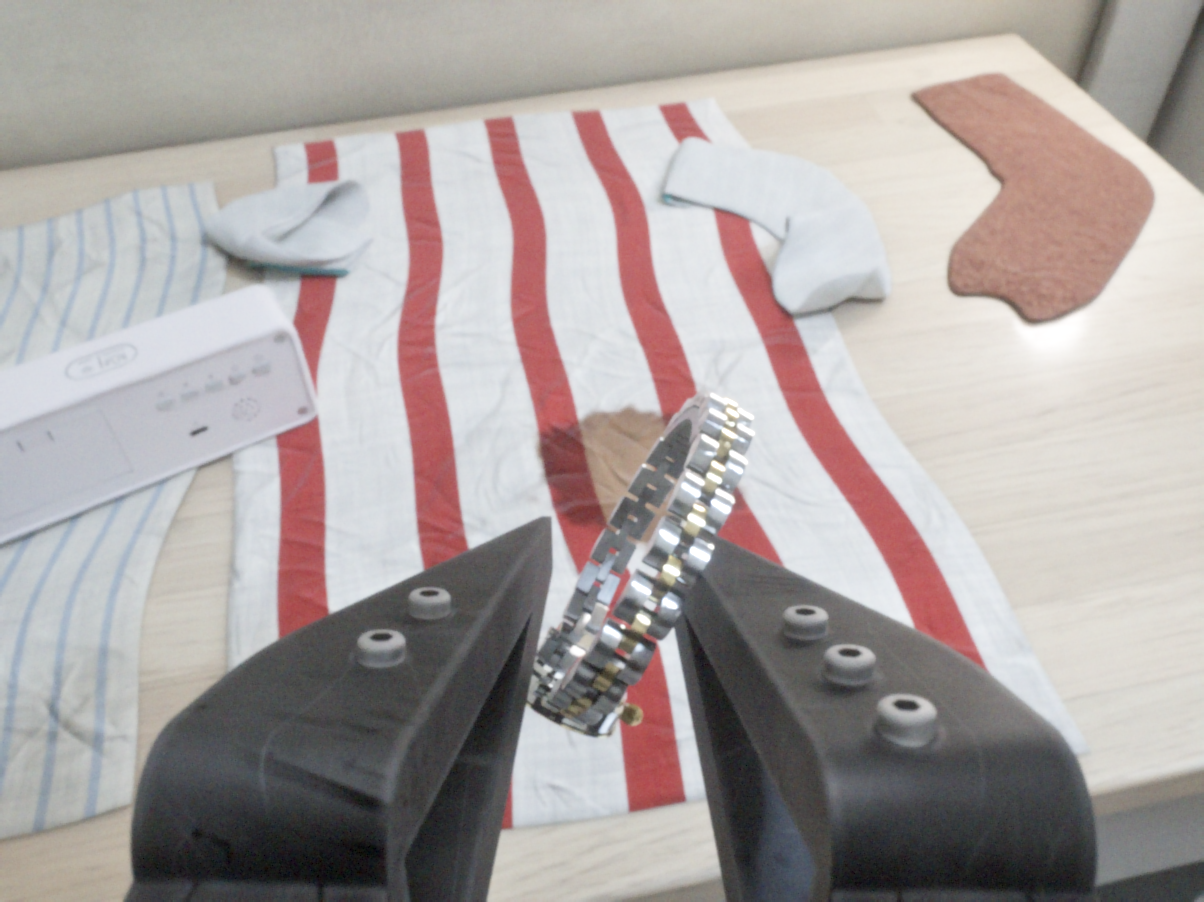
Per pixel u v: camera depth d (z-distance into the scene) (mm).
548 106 679
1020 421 453
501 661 110
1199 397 458
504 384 485
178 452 442
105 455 423
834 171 606
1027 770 70
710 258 548
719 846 112
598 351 499
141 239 588
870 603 388
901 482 429
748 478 435
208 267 564
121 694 374
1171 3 717
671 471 176
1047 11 723
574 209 588
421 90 677
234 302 437
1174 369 472
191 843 70
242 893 70
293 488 443
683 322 511
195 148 662
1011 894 69
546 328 513
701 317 513
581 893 317
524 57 673
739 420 136
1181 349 481
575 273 545
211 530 430
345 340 514
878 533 411
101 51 617
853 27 704
